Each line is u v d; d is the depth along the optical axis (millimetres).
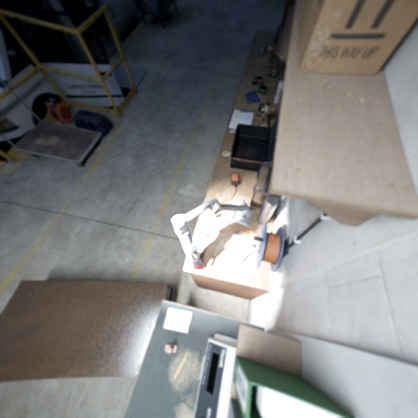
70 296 1652
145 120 3381
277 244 1067
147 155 3001
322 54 535
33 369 1446
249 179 1686
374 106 499
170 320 1208
